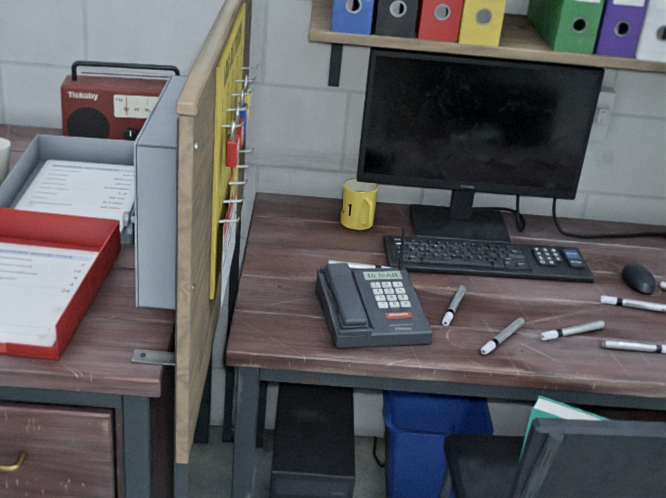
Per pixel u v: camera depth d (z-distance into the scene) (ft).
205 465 7.910
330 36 5.680
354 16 5.638
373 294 5.665
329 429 6.573
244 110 4.956
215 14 6.604
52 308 4.720
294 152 7.105
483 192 7.253
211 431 8.314
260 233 6.558
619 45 5.737
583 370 5.369
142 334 4.607
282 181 7.222
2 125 6.900
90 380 4.283
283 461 6.230
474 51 5.718
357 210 6.652
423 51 6.328
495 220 7.004
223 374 8.107
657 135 7.015
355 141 7.058
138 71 6.808
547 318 5.859
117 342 4.527
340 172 7.182
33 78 6.839
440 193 7.260
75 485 4.613
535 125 6.511
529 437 4.377
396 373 5.290
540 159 6.633
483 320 5.769
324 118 6.972
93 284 4.825
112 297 4.891
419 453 7.155
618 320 5.914
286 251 6.352
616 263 6.628
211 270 4.936
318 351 5.306
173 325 4.704
